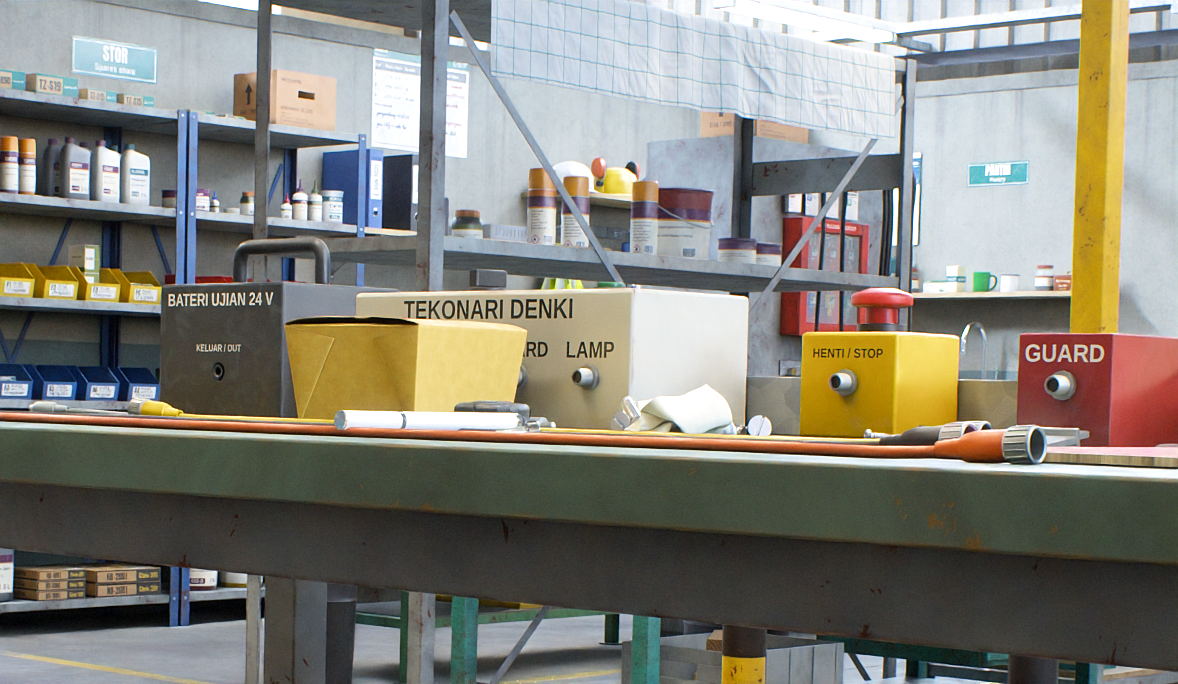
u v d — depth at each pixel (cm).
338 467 112.2
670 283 612.4
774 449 106.7
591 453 101.3
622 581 104.7
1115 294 679.0
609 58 527.4
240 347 187.8
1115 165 675.2
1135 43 1080.6
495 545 110.0
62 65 909.2
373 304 177.2
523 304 166.7
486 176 1080.3
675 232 594.8
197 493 119.5
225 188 970.4
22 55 895.9
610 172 1114.0
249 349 187.1
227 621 929.6
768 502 94.8
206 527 124.4
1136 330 1070.2
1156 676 616.5
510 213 1093.0
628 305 160.0
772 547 99.0
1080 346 139.9
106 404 876.4
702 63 552.5
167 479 121.1
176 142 950.9
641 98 535.8
